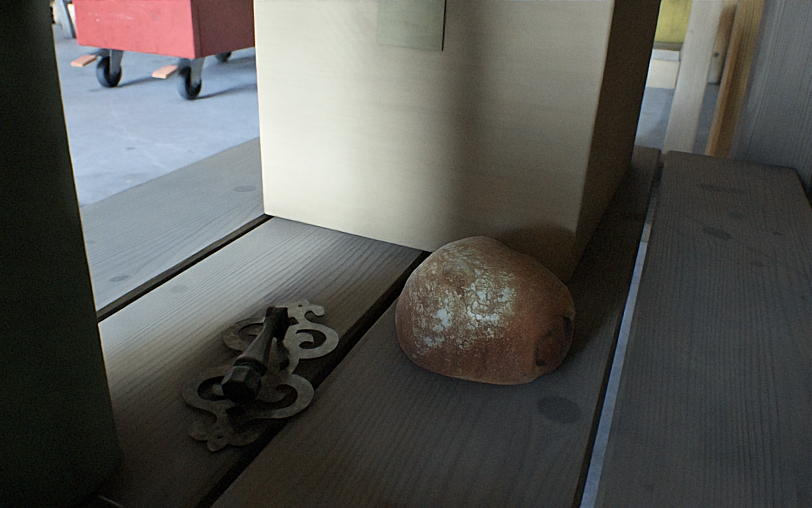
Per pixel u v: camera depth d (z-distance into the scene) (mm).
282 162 540
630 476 308
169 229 533
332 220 541
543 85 432
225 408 333
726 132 989
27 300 235
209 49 2045
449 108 462
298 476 298
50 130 231
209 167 675
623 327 968
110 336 392
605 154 523
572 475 306
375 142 496
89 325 267
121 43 2073
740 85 959
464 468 307
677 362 394
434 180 487
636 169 734
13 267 227
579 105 428
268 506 282
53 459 260
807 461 320
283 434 322
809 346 417
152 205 576
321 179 529
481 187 474
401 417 337
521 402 353
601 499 295
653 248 542
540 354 356
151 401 340
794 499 297
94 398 276
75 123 1809
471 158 469
